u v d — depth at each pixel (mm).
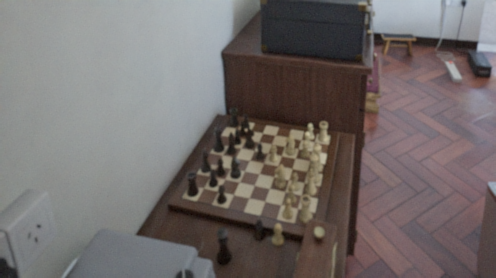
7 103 450
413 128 2035
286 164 892
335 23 1026
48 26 501
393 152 1853
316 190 809
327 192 810
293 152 920
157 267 522
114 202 667
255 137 987
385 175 1707
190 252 544
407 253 1346
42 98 500
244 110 1165
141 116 732
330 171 870
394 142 1925
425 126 2052
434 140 1939
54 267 541
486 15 3787
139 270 518
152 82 763
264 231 734
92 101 594
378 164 1774
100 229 582
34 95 487
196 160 925
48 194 521
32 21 477
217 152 929
